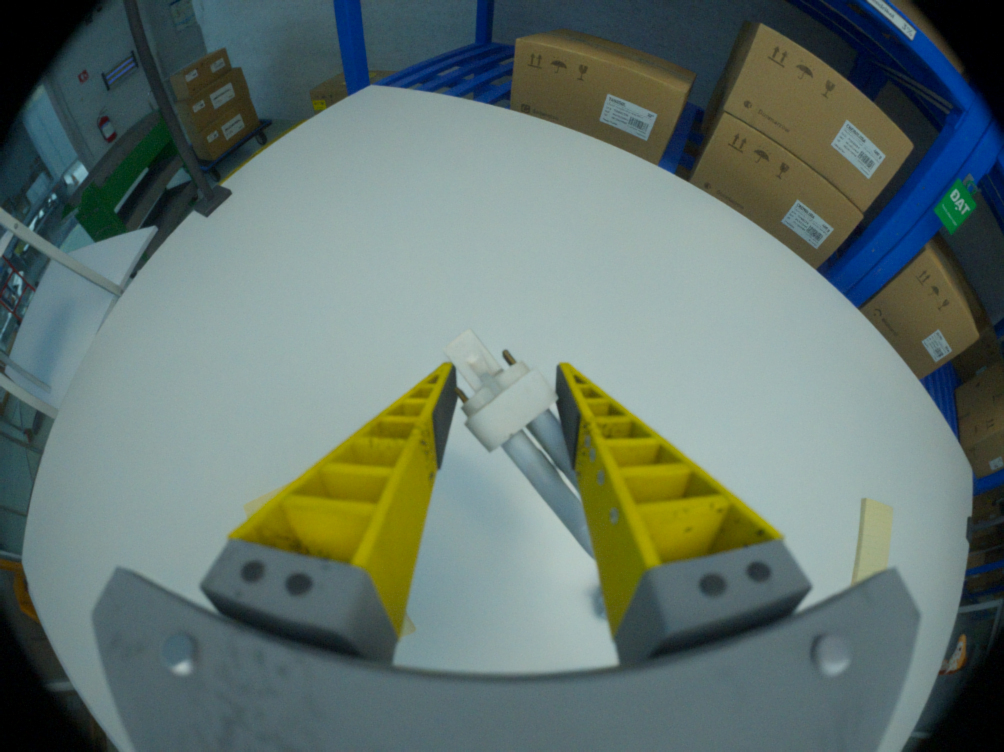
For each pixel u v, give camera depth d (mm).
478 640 235
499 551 266
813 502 292
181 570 218
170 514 238
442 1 863
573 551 269
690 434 316
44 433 832
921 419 355
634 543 53
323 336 329
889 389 369
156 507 237
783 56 262
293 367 313
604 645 237
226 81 1147
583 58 461
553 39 487
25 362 320
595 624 245
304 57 1273
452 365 141
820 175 392
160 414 277
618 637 53
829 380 359
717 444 313
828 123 302
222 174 1687
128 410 271
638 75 444
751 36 290
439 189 422
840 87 233
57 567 147
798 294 414
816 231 473
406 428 95
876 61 245
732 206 562
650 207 443
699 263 408
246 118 1486
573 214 419
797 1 299
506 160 459
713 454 309
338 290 351
